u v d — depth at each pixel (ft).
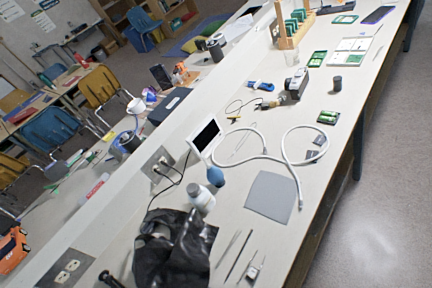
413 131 4.675
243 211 2.195
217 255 2.006
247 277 1.790
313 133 2.507
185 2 16.344
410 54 6.156
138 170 2.617
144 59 14.702
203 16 16.243
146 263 2.041
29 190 8.973
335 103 2.680
